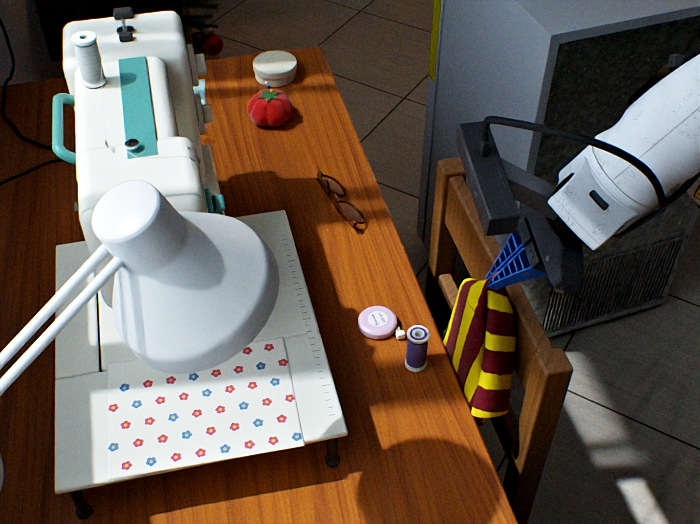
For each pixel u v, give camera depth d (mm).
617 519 1729
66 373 948
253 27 3119
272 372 949
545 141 1589
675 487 1781
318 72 1515
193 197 828
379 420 990
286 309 1016
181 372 643
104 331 991
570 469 1811
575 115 1570
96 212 587
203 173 1156
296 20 3156
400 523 898
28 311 1110
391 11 3205
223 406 916
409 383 1028
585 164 804
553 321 2006
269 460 952
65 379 942
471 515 905
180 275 604
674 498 1763
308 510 908
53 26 2321
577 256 856
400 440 971
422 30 3105
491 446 1852
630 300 2109
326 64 1534
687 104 737
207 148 1239
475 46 1699
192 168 858
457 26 1755
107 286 874
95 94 951
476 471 942
